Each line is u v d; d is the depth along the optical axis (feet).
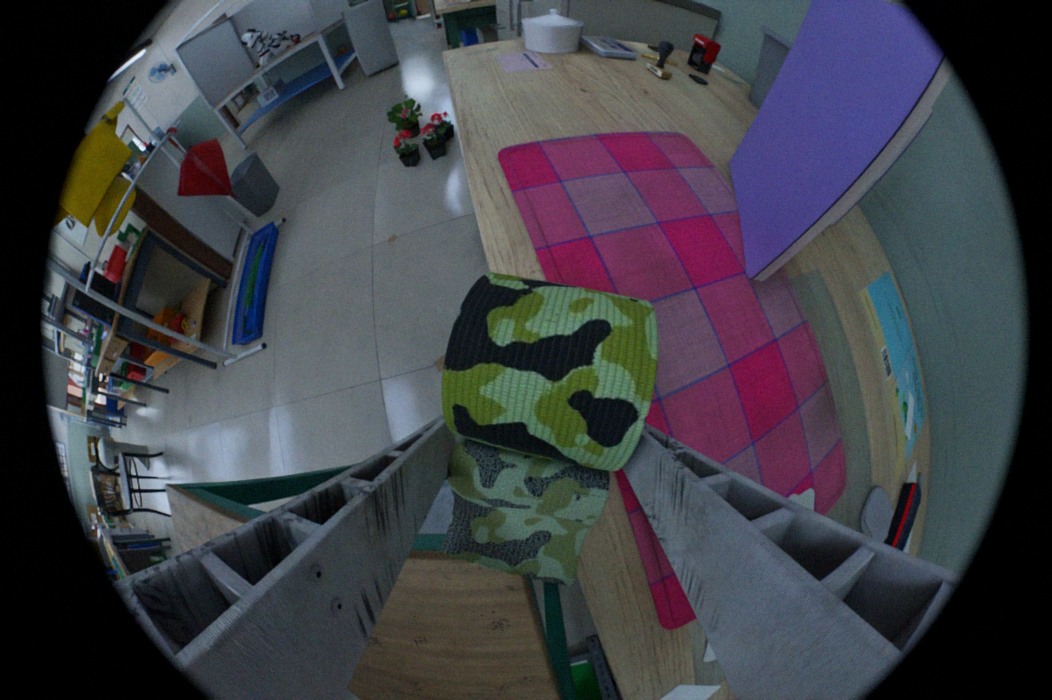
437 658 0.287
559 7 1.029
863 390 0.515
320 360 3.021
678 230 0.651
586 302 0.236
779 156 0.454
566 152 0.735
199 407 2.653
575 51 1.088
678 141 0.784
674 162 0.741
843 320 0.593
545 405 0.207
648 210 0.668
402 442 0.210
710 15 0.951
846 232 0.732
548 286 0.255
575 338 0.212
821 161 0.299
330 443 2.707
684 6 0.926
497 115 0.821
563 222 0.649
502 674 0.279
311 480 1.259
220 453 2.459
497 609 0.344
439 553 0.407
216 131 5.798
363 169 4.097
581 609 2.149
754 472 0.466
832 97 0.209
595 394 0.201
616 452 0.210
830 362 0.550
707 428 0.503
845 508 0.398
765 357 0.548
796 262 0.652
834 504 0.412
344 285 3.345
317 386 2.916
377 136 4.441
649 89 0.939
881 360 0.542
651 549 0.428
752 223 0.591
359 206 3.791
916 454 0.380
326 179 4.093
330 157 4.337
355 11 3.337
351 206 3.802
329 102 5.475
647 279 0.604
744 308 0.587
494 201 0.683
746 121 0.928
